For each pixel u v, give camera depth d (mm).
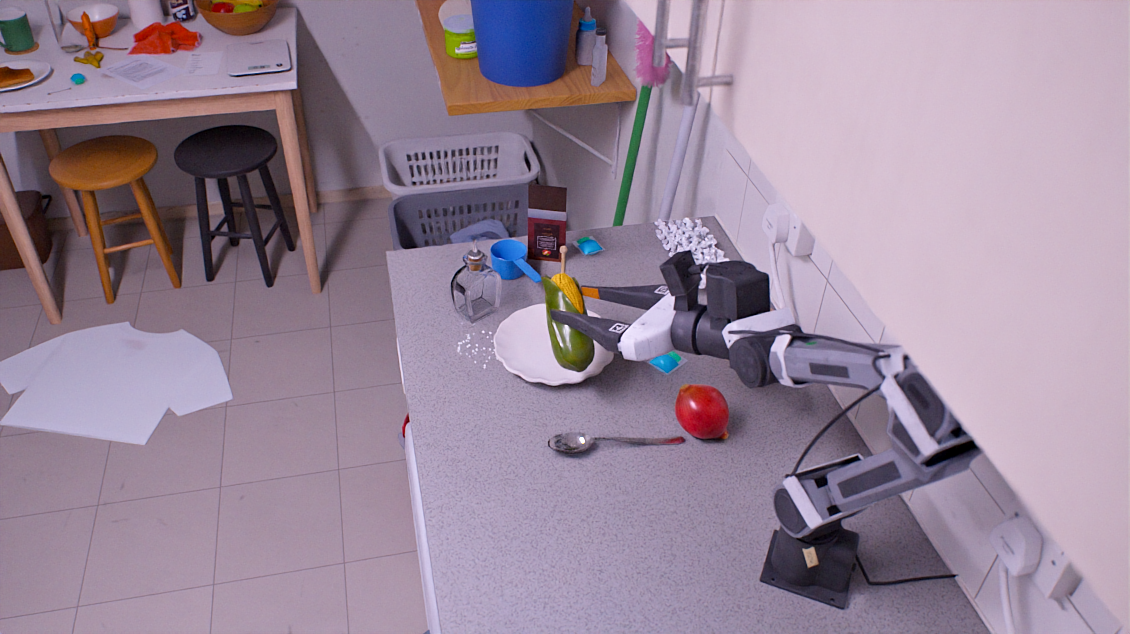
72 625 2020
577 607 1047
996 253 481
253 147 2821
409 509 2297
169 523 2246
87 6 2744
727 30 787
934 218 531
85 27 2609
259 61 2560
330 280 3041
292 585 2115
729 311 1053
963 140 496
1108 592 431
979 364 507
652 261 1588
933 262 537
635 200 2234
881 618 1043
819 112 648
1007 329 480
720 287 1055
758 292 1043
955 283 519
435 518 1143
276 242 3209
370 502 2312
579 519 1147
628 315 1469
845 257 638
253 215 2859
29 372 2655
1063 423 448
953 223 514
